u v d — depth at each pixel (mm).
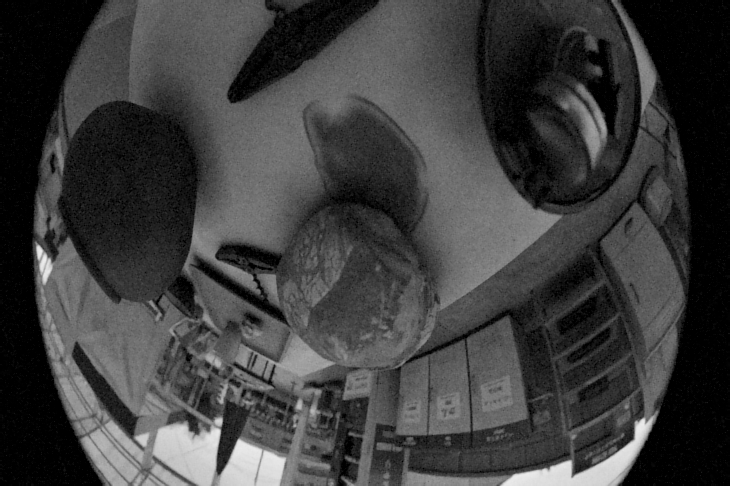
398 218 191
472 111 120
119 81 241
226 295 381
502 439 822
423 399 1637
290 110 143
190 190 160
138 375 1182
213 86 129
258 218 224
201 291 385
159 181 106
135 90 116
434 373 1701
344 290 145
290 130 154
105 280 72
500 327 1314
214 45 105
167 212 118
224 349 433
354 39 105
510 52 68
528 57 68
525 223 163
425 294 180
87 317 810
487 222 173
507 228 172
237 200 212
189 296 399
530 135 64
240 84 117
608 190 63
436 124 133
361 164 164
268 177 186
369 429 1739
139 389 1115
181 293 373
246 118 149
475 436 1005
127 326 1327
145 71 104
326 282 148
